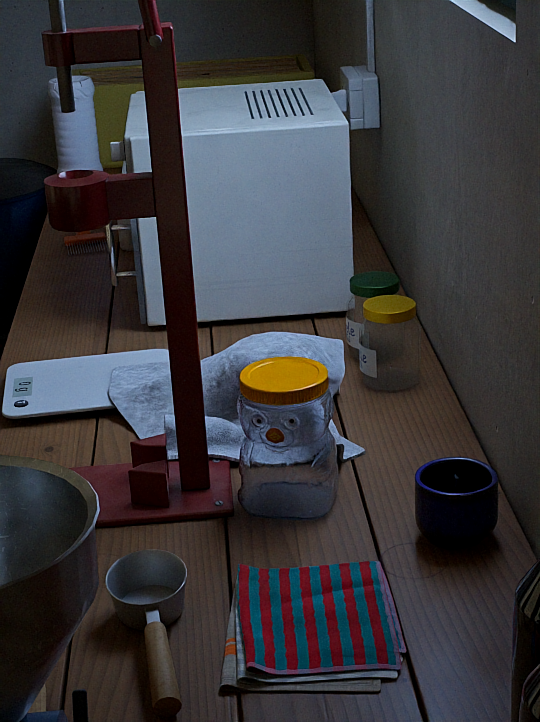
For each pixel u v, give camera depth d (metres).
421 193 1.774
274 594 1.200
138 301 1.992
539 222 1.163
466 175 1.464
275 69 2.795
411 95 1.789
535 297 1.198
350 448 1.485
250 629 1.139
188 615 1.199
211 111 1.884
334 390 1.545
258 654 1.104
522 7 1.163
